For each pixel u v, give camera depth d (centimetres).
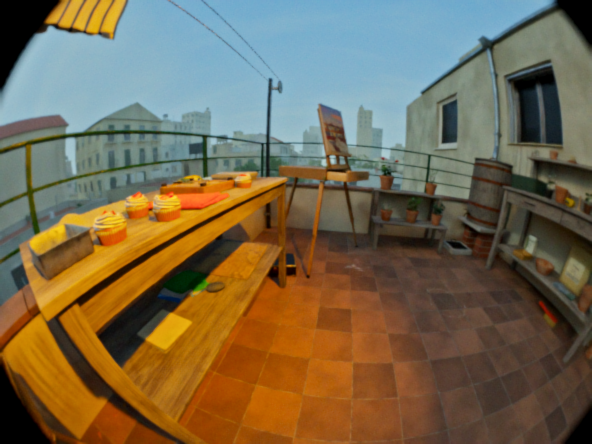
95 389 31.1
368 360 81.6
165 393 33.0
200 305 70.5
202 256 109.1
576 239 63.3
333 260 179.1
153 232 30.0
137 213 37.3
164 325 55.7
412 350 84.1
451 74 252.6
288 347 89.8
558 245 86.6
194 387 37.8
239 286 85.6
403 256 187.6
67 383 18.6
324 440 45.2
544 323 68.5
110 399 35.8
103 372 14.0
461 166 277.6
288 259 157.8
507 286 122.6
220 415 50.8
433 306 115.3
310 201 244.3
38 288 8.6
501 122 160.0
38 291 8.2
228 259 106.4
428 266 167.5
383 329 100.8
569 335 43.4
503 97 141.7
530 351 55.5
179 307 67.2
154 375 37.0
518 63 89.7
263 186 81.7
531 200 96.5
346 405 59.7
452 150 303.6
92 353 13.3
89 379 30.6
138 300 65.2
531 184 97.9
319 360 82.7
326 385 69.5
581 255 50.4
